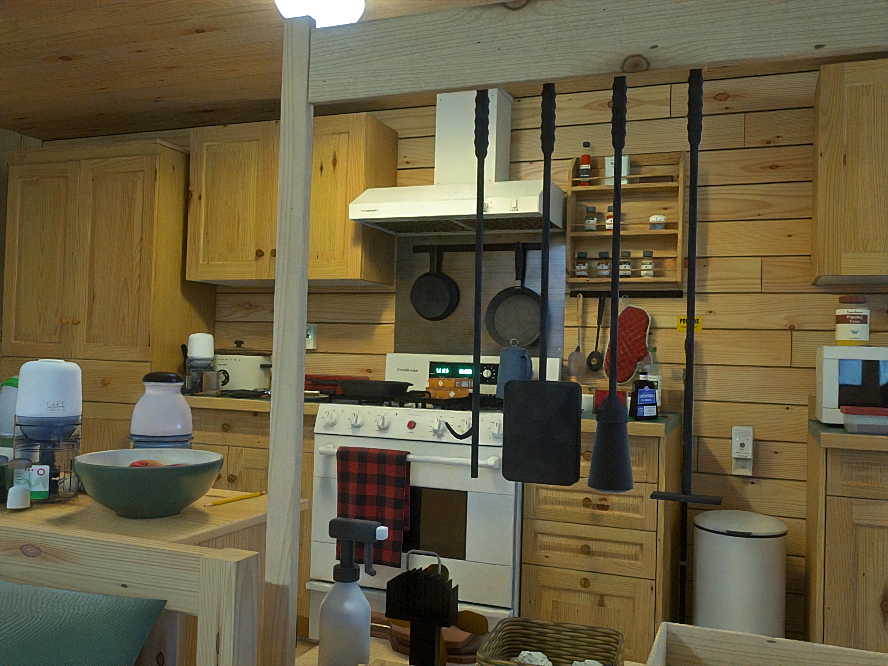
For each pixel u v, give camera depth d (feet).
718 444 9.971
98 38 9.378
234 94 11.306
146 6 8.452
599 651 4.007
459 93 10.667
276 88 10.991
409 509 8.999
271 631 3.833
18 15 8.784
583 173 10.453
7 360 12.364
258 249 11.153
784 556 8.638
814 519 8.234
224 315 12.706
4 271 12.447
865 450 7.693
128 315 11.541
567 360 10.754
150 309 11.397
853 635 7.701
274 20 8.715
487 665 3.564
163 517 4.428
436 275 11.198
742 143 9.983
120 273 11.619
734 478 9.891
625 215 10.477
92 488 4.256
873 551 7.644
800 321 9.678
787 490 9.670
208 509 4.694
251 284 12.141
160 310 11.574
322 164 10.939
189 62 10.083
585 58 3.378
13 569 3.807
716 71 9.854
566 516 8.717
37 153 12.246
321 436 9.526
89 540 3.645
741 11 3.158
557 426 3.539
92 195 11.887
